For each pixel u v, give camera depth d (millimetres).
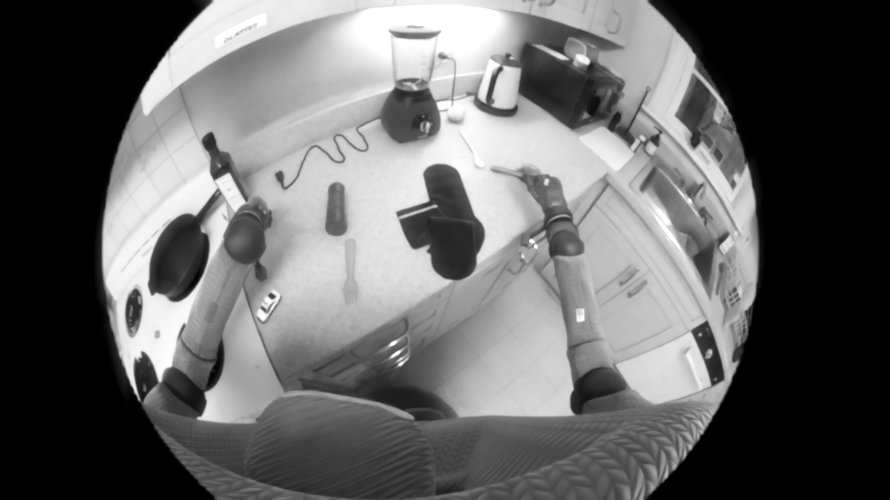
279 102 605
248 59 432
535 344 1409
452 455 191
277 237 594
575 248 459
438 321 957
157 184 444
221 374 407
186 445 73
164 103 307
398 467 96
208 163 563
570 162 832
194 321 265
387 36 632
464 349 1380
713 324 543
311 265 566
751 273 505
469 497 53
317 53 556
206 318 274
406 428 122
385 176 715
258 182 684
